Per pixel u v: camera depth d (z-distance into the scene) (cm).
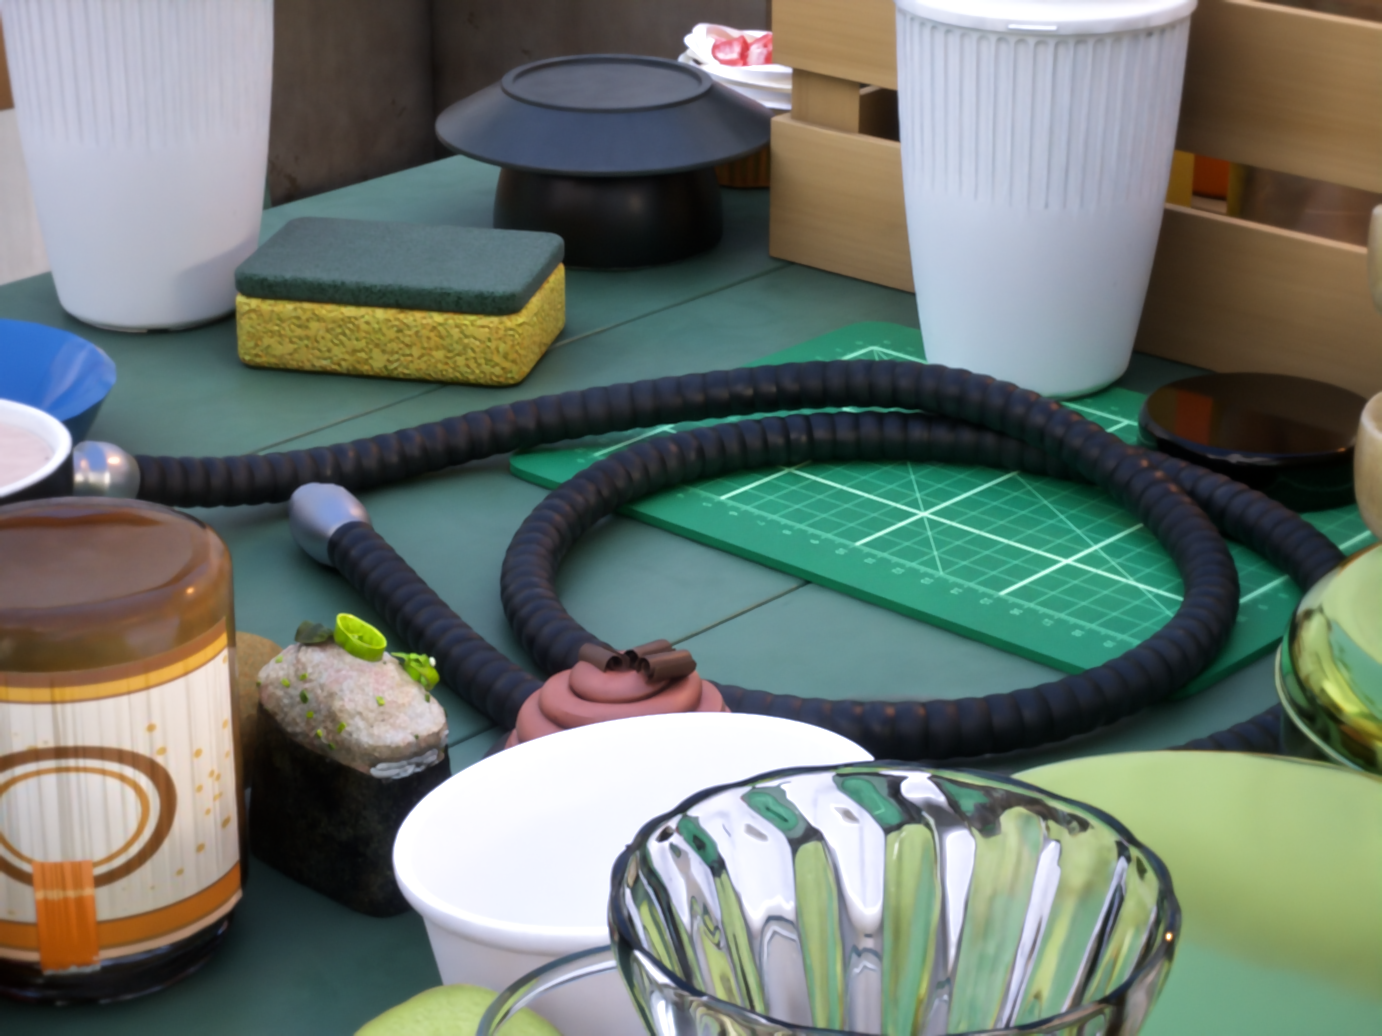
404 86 367.9
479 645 80.7
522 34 359.3
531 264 103.2
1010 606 85.9
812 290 111.2
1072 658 82.9
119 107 102.4
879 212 110.7
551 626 81.9
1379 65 96.6
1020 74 94.8
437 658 81.2
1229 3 99.3
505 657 80.4
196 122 103.3
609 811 66.6
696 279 112.2
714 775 66.3
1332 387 96.5
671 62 116.8
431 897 59.7
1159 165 97.8
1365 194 104.4
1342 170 98.5
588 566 89.0
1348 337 100.0
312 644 71.2
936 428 94.6
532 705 69.3
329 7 356.2
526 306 102.1
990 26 94.3
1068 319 98.4
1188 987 53.9
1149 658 79.7
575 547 90.2
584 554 89.8
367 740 69.6
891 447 94.8
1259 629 84.6
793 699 77.7
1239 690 81.9
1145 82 95.9
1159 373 103.6
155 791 65.8
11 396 97.8
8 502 78.7
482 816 65.1
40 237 249.0
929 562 88.6
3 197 249.9
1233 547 89.6
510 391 101.8
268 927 70.6
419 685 70.8
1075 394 100.1
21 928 66.3
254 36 104.2
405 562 85.7
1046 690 78.2
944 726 77.1
